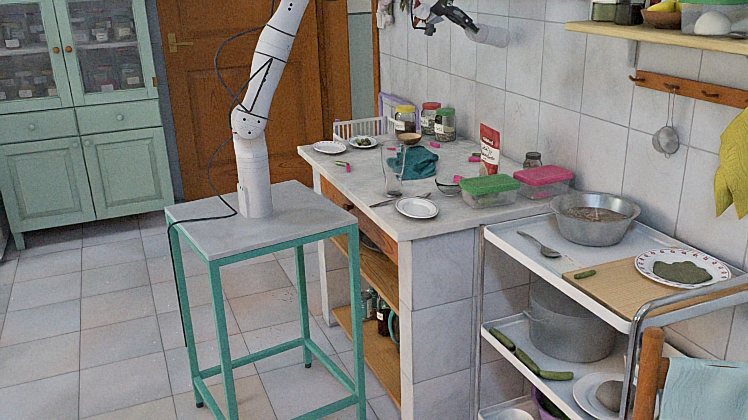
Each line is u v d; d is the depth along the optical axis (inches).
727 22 51.41
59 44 132.65
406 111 102.17
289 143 170.09
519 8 84.48
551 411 76.37
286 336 107.67
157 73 158.53
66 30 132.30
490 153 78.97
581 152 77.80
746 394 46.16
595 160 75.73
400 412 88.94
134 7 135.65
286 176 172.75
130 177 146.63
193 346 87.65
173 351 104.62
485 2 91.57
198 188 166.04
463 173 86.60
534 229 70.96
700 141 61.63
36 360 103.46
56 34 131.87
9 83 140.83
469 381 81.03
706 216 62.41
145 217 159.85
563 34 77.29
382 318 98.95
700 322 65.23
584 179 78.11
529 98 85.72
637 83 66.89
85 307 118.92
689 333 66.80
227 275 129.12
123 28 136.56
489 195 76.86
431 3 77.50
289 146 170.36
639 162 69.34
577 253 65.07
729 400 46.30
